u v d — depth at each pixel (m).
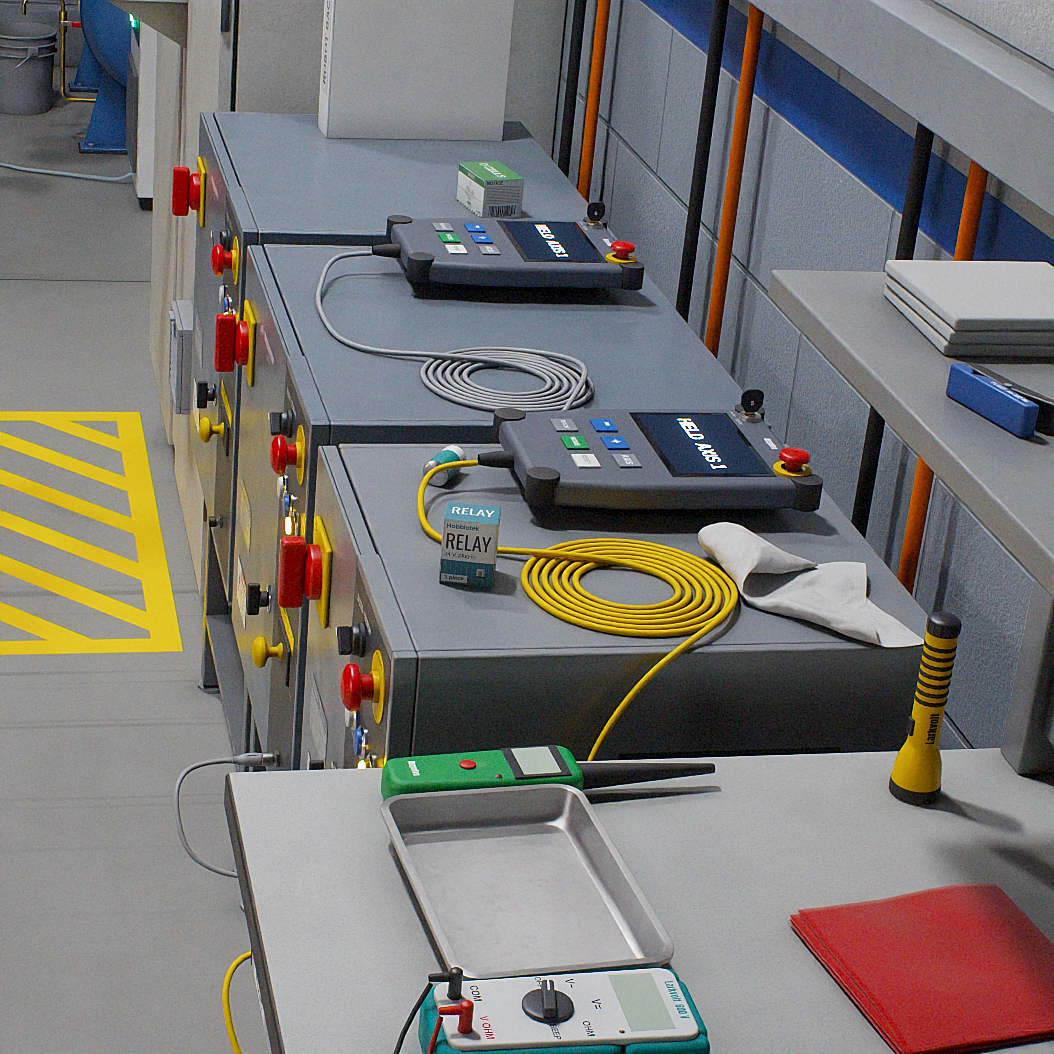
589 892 1.698
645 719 1.966
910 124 2.270
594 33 3.414
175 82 4.228
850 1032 1.575
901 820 1.841
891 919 1.684
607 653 1.932
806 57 2.551
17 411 4.851
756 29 2.627
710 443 2.260
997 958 1.656
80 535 4.321
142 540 4.324
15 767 3.539
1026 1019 1.593
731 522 2.206
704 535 2.106
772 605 2.025
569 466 2.176
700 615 2.013
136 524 4.386
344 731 2.146
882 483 2.347
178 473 4.232
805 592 2.065
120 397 4.976
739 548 2.071
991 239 2.091
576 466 2.177
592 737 1.962
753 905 1.709
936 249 2.212
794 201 2.591
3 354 5.150
